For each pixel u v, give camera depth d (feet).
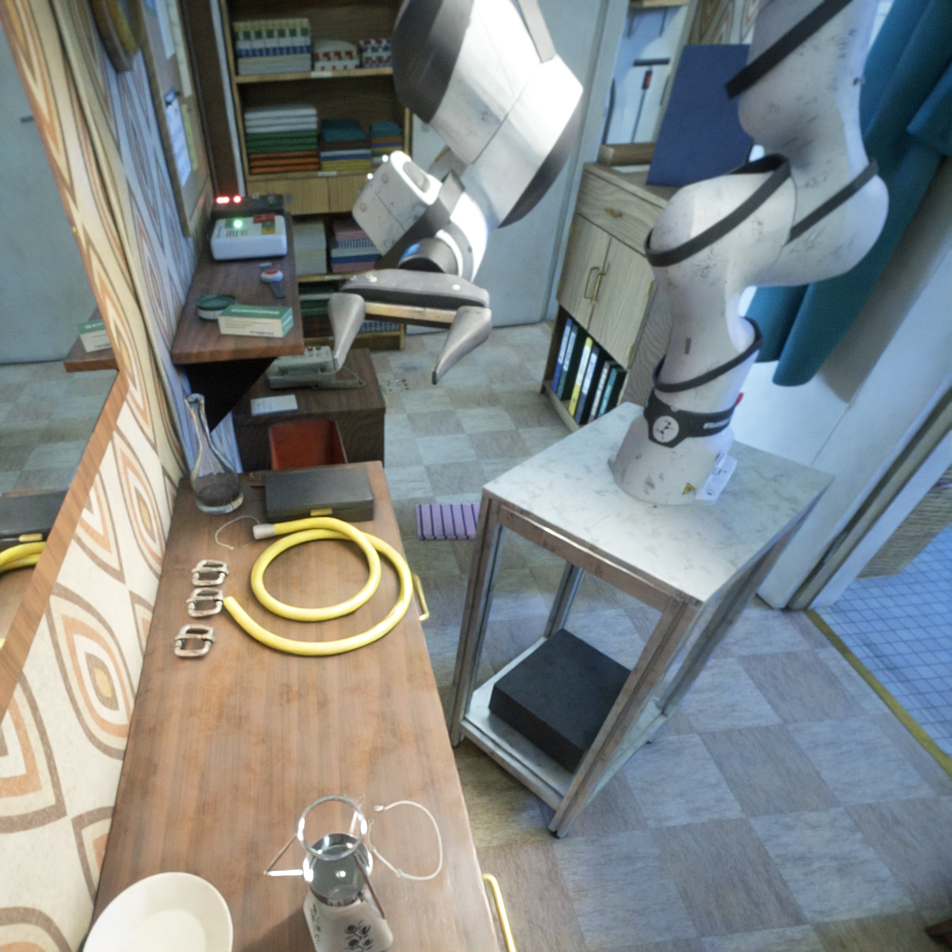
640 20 9.759
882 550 5.919
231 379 3.284
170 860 1.542
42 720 1.315
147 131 2.889
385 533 2.468
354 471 2.601
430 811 1.608
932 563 6.380
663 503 2.897
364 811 1.615
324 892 1.136
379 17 8.415
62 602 1.469
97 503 1.765
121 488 1.993
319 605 2.183
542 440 8.478
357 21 8.423
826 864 4.236
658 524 2.798
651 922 4.016
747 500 2.903
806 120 1.968
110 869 1.531
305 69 8.133
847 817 4.469
